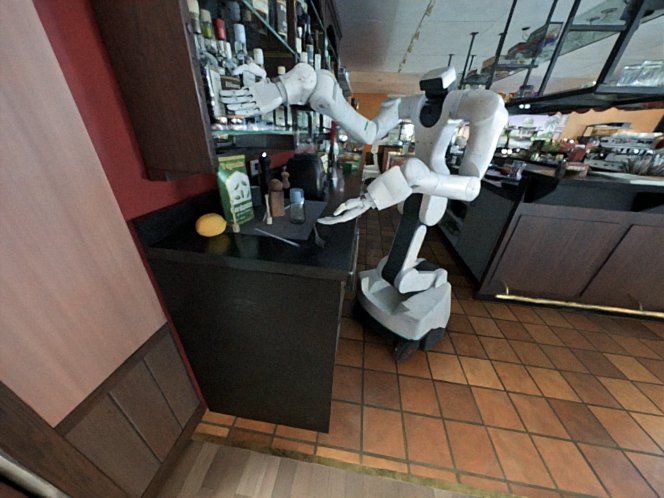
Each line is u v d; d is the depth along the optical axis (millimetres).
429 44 3024
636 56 3032
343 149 4393
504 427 1115
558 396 1265
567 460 1012
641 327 1781
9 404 444
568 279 1724
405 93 6817
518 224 1582
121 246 629
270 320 742
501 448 1038
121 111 592
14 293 439
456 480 935
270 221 858
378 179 672
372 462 971
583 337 1659
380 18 2407
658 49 2779
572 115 6745
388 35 2816
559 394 1275
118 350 653
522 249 1662
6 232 420
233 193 783
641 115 6536
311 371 843
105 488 653
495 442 1057
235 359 872
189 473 912
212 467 931
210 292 718
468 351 1499
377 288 1528
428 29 2596
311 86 703
